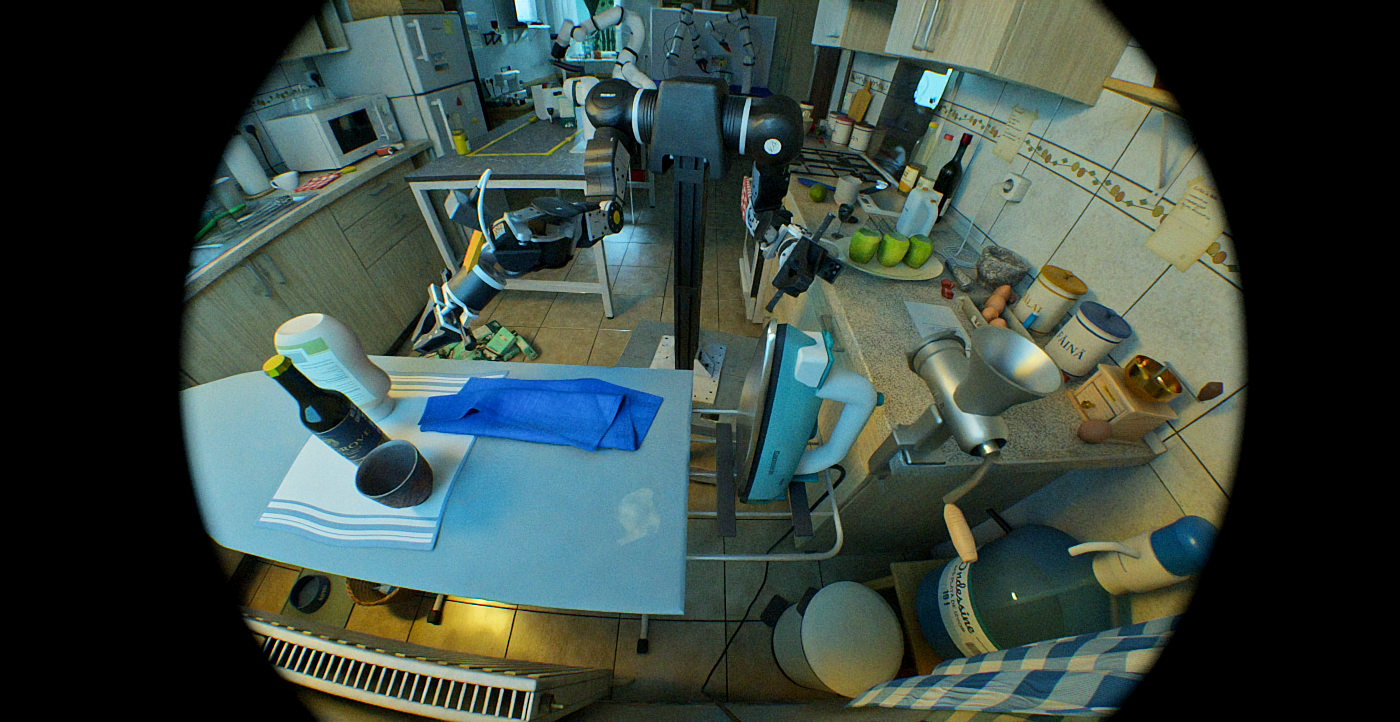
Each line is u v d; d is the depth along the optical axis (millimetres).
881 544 1083
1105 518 620
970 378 376
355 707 386
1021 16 535
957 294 844
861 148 1748
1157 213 533
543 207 454
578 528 393
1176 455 499
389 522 368
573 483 430
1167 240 519
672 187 3447
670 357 1052
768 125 548
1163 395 460
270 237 928
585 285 1817
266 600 866
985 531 959
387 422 461
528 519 394
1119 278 619
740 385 1087
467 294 414
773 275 1653
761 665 946
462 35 1672
